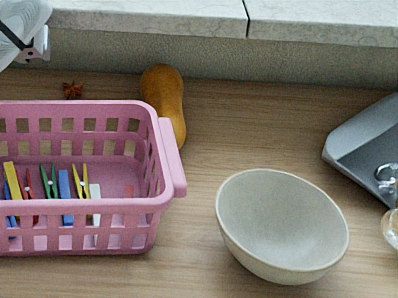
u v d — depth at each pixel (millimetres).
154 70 953
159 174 770
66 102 846
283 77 1044
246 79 1048
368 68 1033
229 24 891
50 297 720
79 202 714
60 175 830
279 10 907
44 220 796
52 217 727
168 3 909
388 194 863
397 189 814
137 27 896
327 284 752
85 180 832
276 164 897
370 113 926
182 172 761
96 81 1022
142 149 861
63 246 767
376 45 899
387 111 932
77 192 821
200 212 823
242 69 1040
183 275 750
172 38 1019
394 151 928
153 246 778
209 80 1038
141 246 762
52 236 742
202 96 1005
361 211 840
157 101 912
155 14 888
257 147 921
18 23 728
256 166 892
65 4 895
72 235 743
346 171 849
